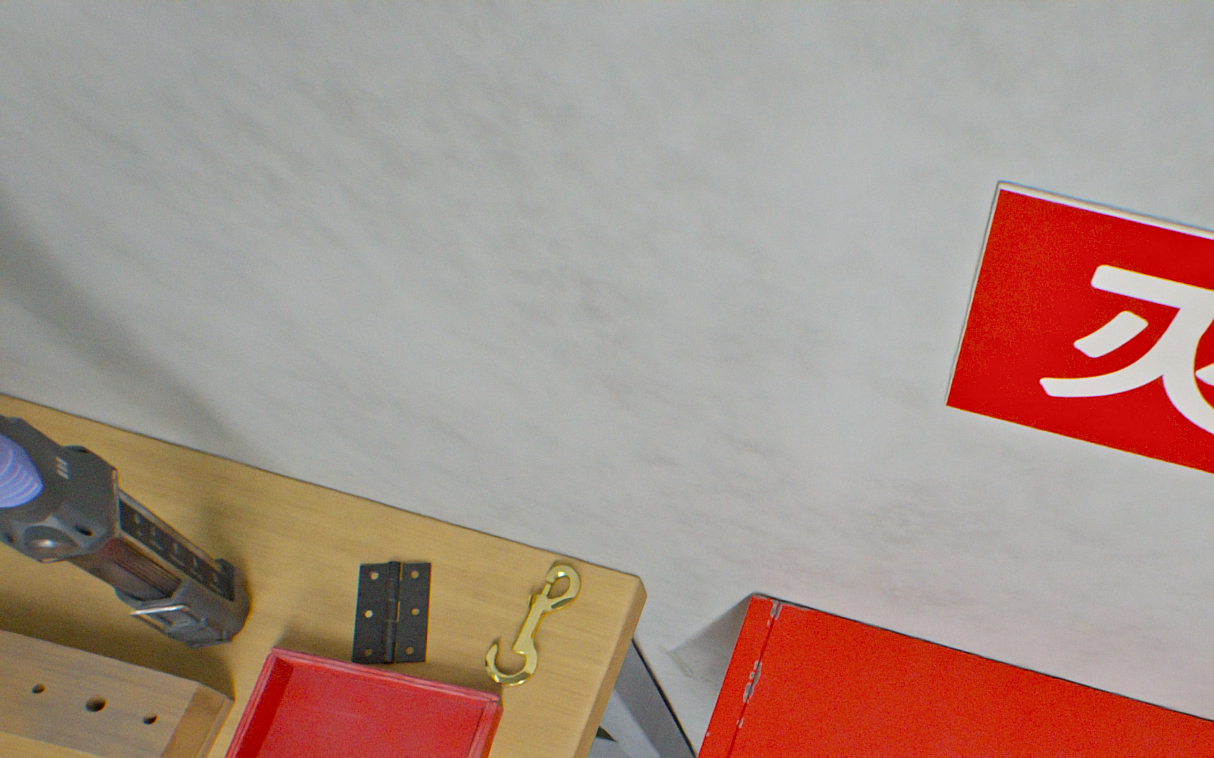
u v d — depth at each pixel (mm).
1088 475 441
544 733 710
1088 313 342
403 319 490
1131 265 317
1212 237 298
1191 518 450
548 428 555
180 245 490
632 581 745
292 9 330
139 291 550
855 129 302
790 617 696
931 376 405
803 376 432
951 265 343
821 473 510
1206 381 357
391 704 712
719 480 553
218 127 397
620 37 297
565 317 445
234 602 704
